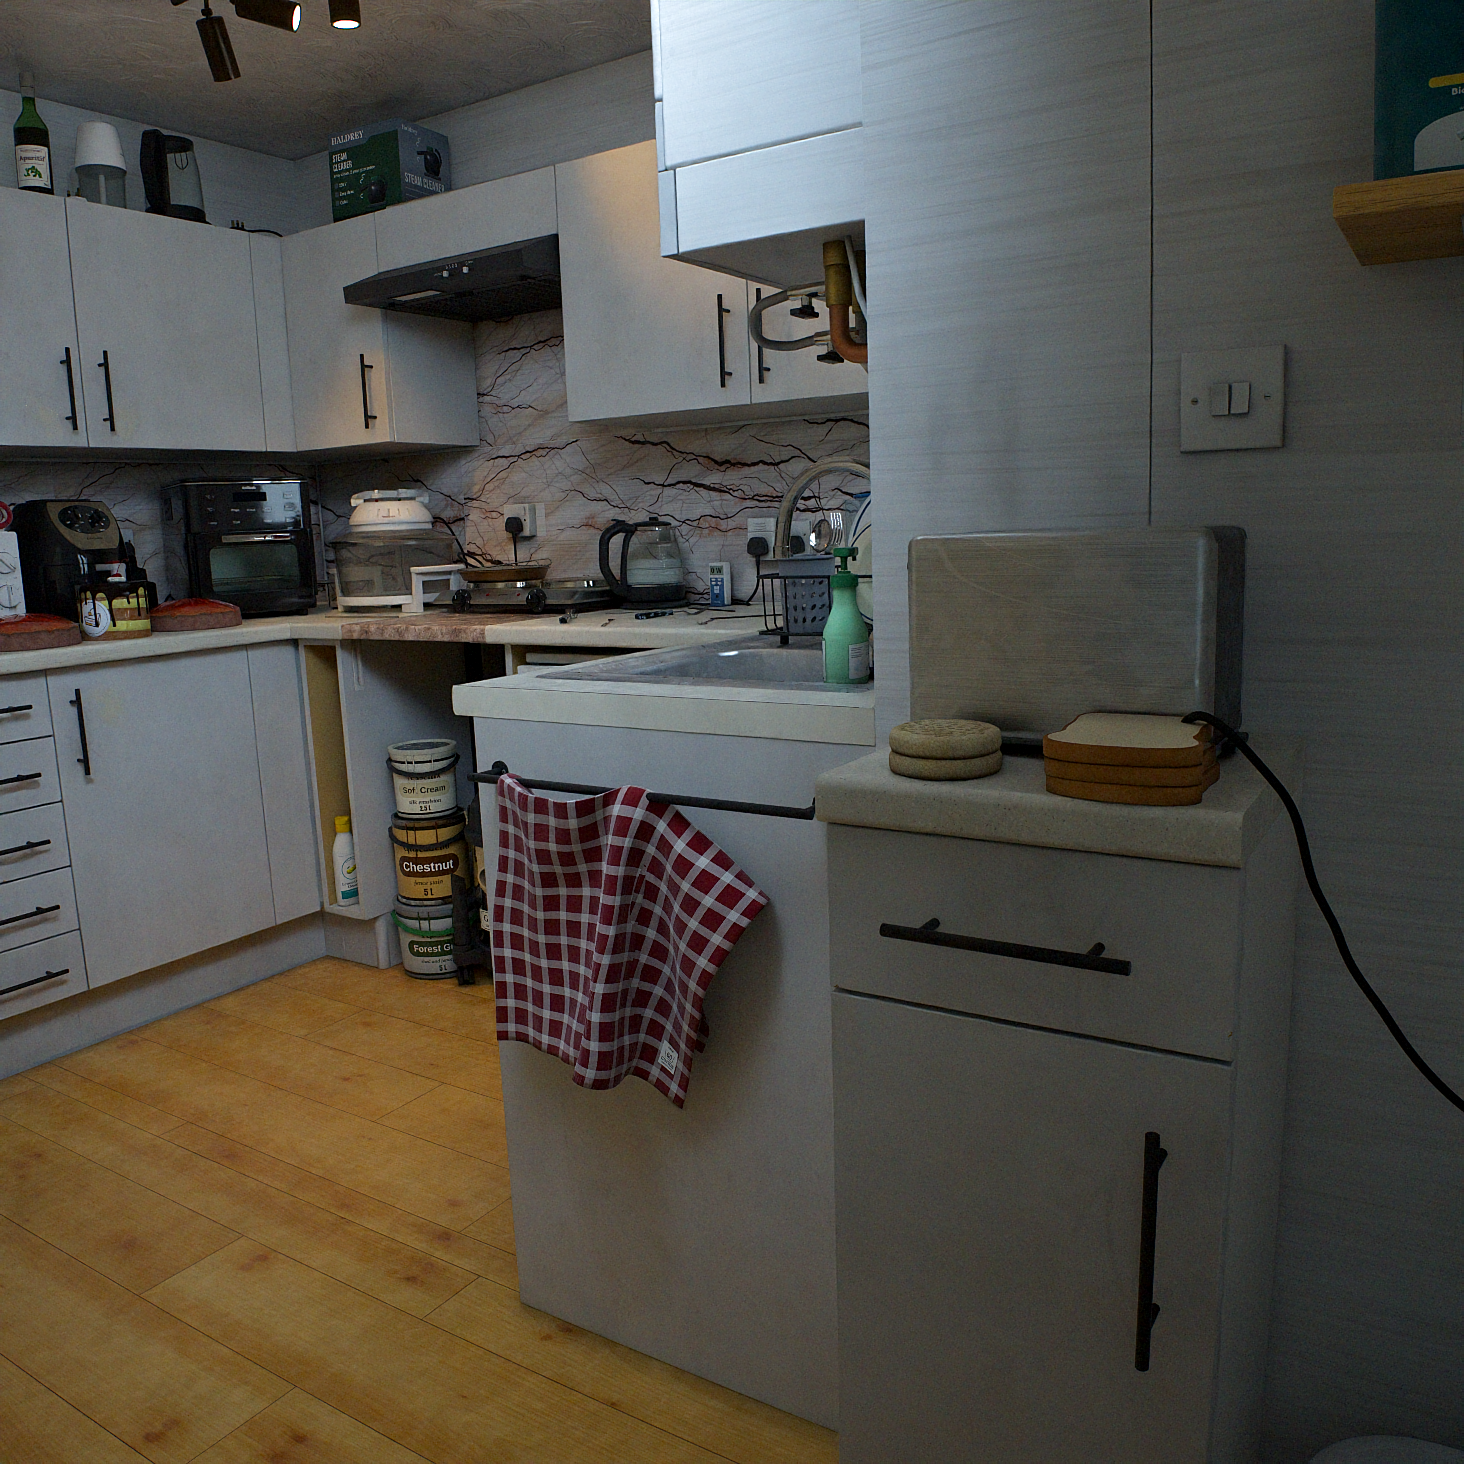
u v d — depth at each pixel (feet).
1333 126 3.134
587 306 8.824
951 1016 3.077
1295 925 3.484
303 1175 6.929
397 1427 4.891
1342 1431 3.678
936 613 3.304
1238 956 2.679
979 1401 3.218
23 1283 5.906
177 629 9.312
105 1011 8.923
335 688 10.193
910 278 3.844
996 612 3.211
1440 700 3.227
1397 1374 3.560
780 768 4.423
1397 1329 3.541
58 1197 6.721
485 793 5.262
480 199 9.203
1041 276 3.621
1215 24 3.243
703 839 4.522
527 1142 5.488
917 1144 3.193
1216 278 3.358
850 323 7.735
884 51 3.762
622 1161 5.183
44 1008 8.522
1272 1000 3.174
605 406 8.882
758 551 9.339
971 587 3.237
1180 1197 2.822
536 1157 5.472
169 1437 4.840
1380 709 3.313
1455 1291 3.435
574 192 8.722
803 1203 4.691
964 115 3.662
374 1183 6.825
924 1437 3.335
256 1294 5.809
